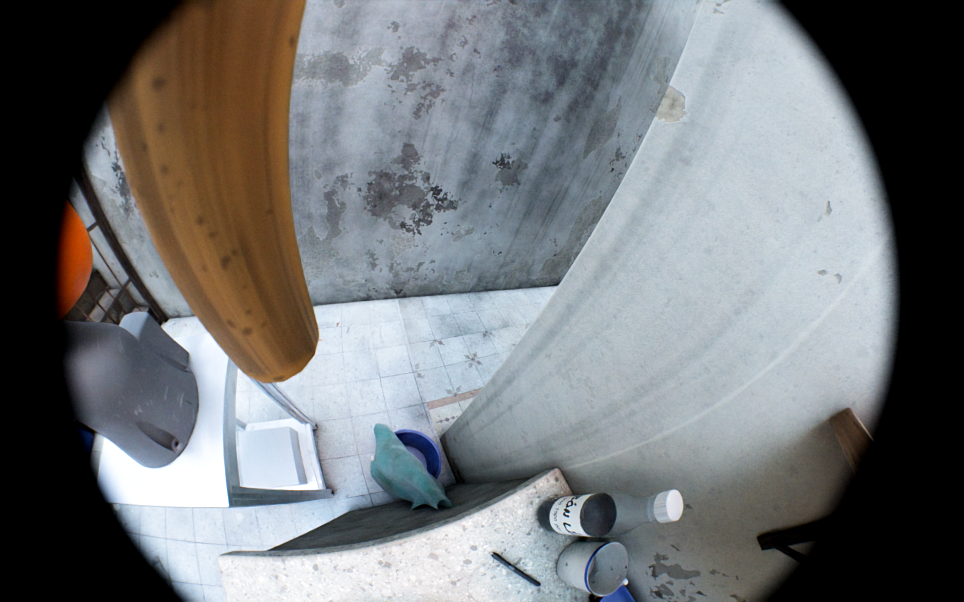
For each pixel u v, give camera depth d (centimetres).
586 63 77.7
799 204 5.2
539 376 37.0
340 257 117.9
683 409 16.0
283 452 53.1
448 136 94.5
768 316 8.9
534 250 184.9
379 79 61.9
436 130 90.1
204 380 22.7
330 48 42.5
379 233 119.1
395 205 111.3
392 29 46.3
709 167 12.0
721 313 13.2
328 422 87.5
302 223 92.7
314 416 86.4
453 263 160.0
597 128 115.2
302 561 10.4
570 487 29.4
